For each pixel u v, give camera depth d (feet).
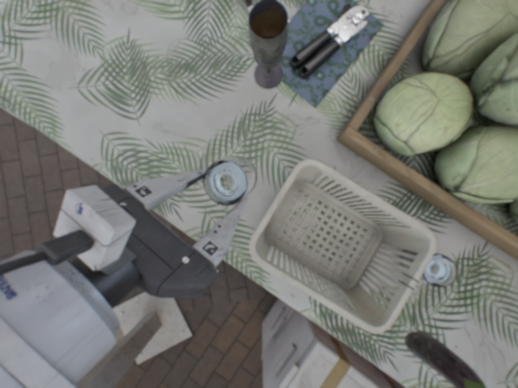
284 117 1.654
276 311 4.052
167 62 1.671
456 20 1.341
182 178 0.895
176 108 1.657
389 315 1.209
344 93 1.660
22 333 0.346
